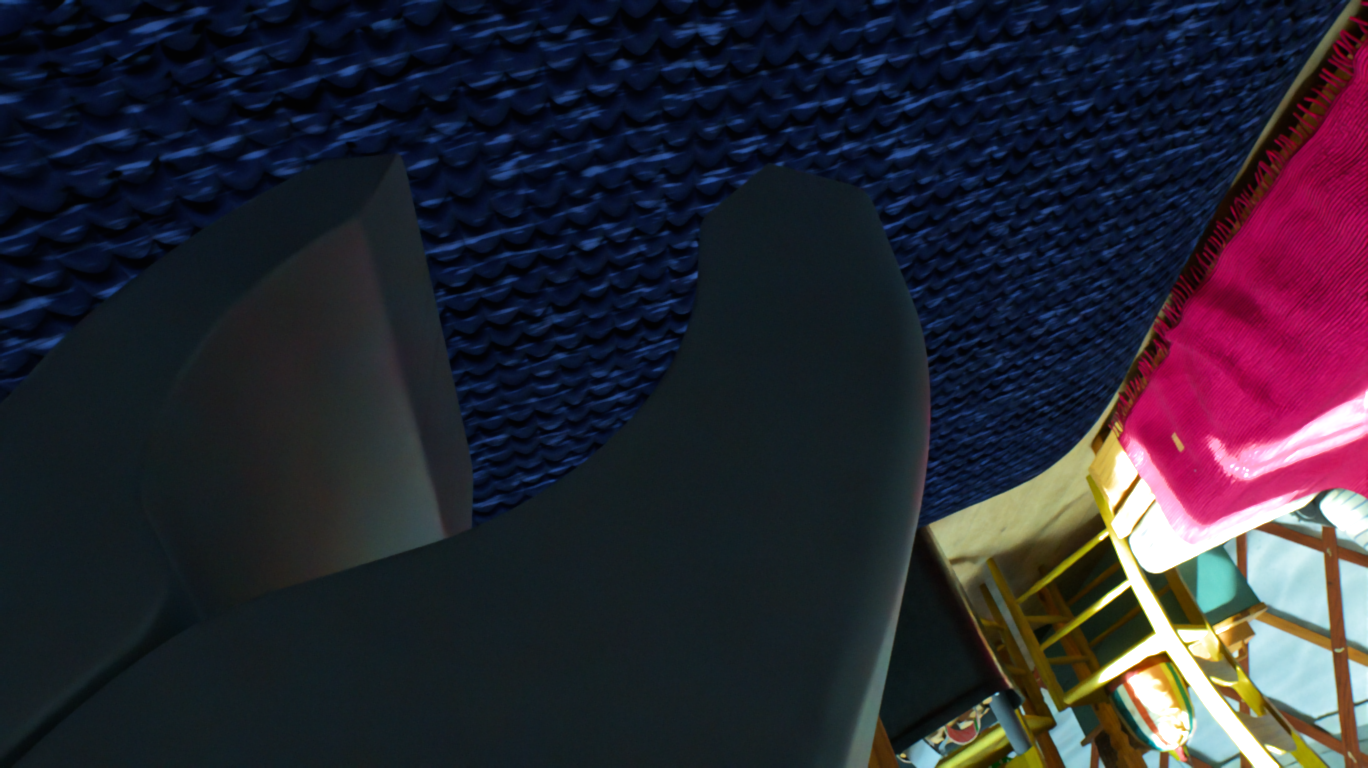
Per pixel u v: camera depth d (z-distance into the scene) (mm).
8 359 249
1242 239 1667
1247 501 2001
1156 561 2177
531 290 306
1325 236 1525
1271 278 1622
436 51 232
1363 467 2126
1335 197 1473
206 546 77
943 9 286
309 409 98
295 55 219
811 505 62
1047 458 604
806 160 311
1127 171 391
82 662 55
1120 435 2194
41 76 201
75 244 232
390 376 114
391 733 51
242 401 86
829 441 67
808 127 300
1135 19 324
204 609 74
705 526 61
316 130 235
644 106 269
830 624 55
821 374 74
